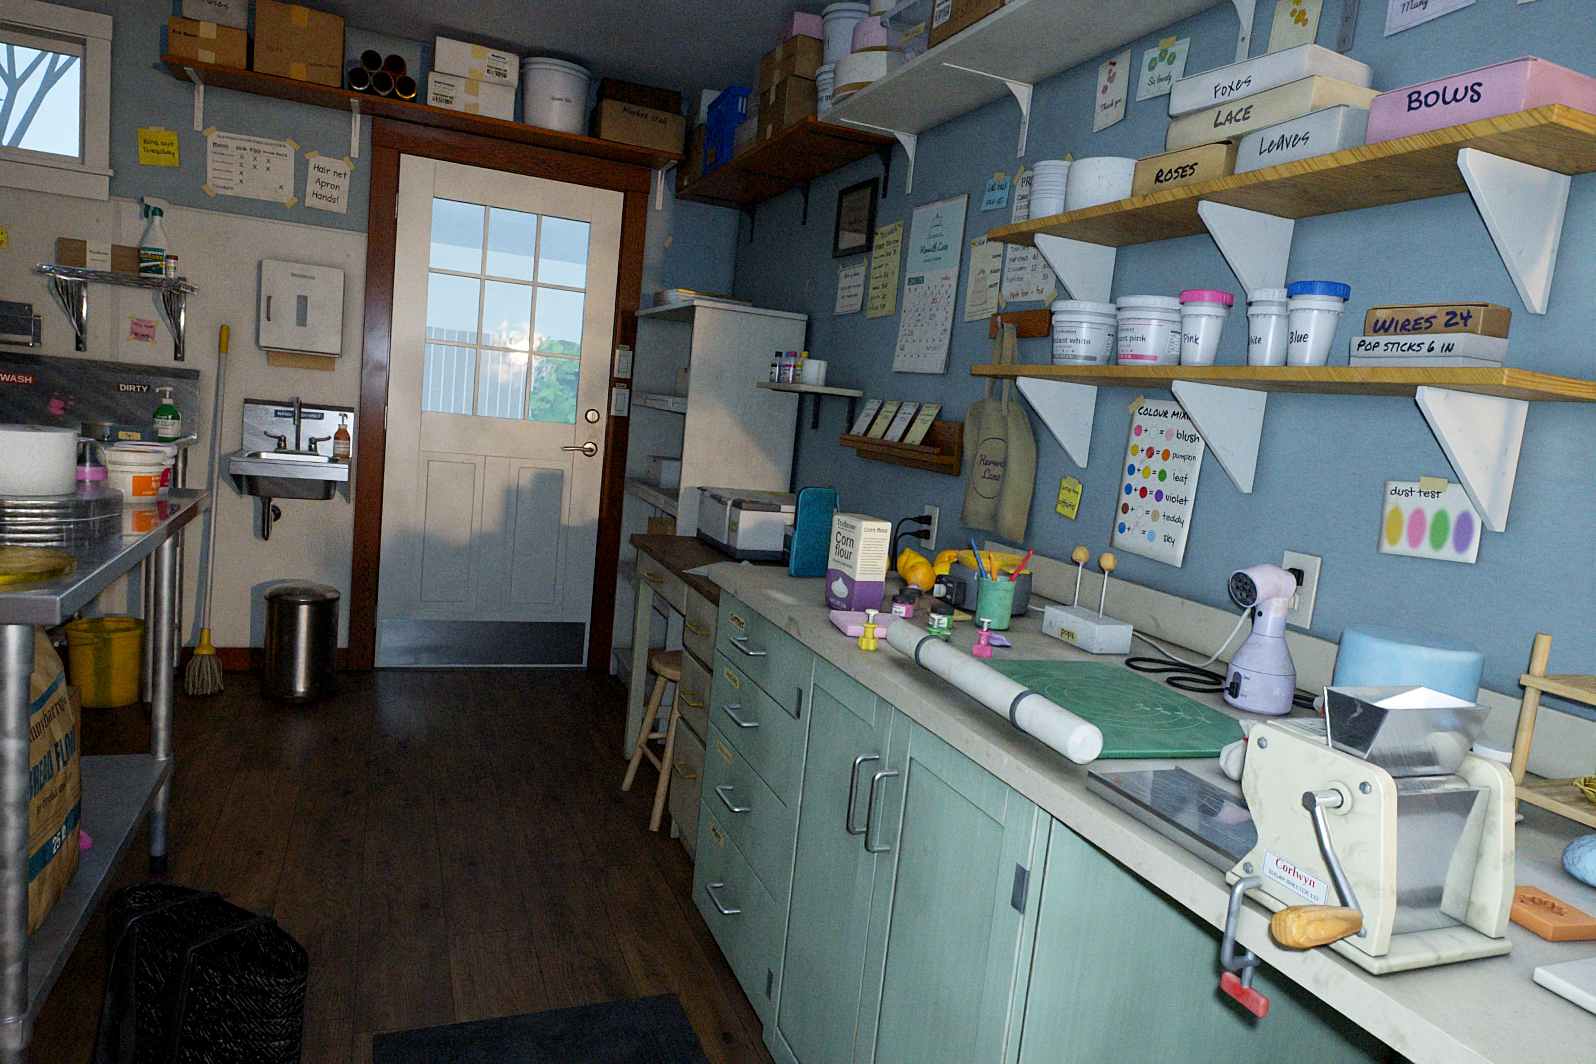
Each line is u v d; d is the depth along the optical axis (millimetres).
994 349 2417
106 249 3503
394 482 4084
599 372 4314
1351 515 1554
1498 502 1326
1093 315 1917
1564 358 1283
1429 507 1437
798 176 3620
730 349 3507
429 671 4218
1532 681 1088
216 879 2408
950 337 2691
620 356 4309
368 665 4135
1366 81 1519
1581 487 1257
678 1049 1953
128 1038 1484
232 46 3447
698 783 2608
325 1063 1821
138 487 2098
